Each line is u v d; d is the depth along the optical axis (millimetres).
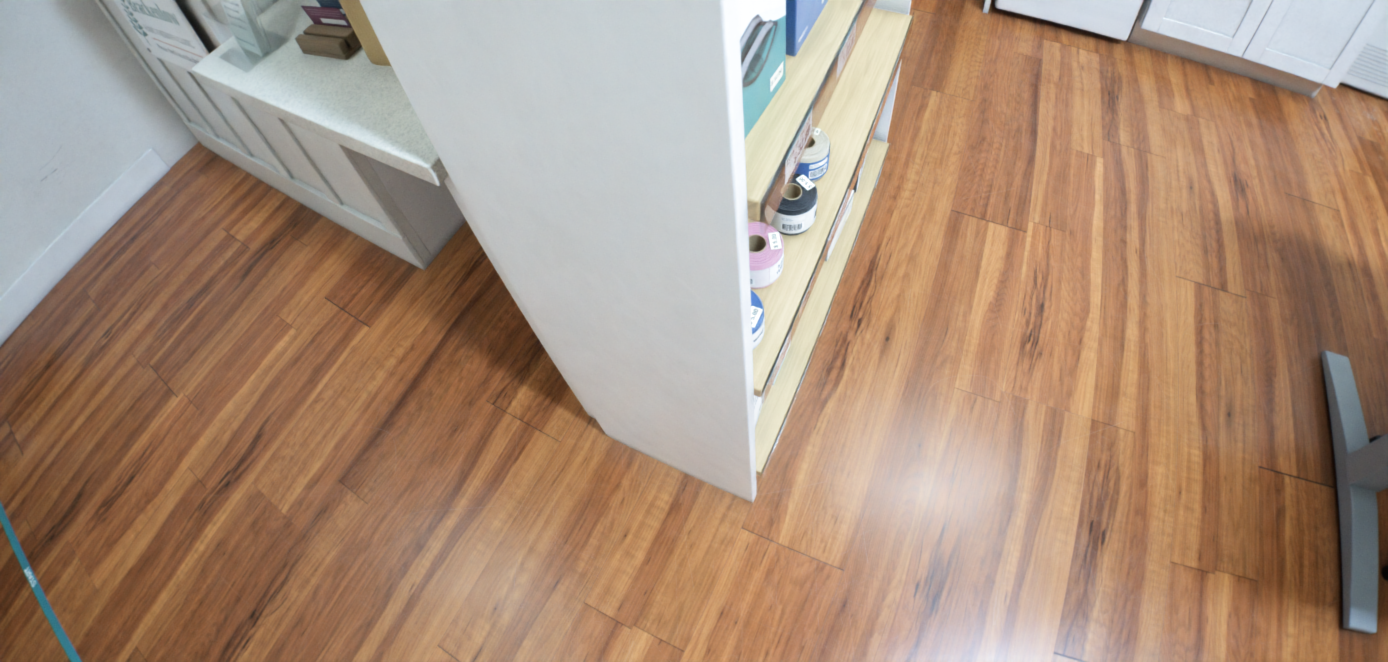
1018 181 1438
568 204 483
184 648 804
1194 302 1151
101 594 852
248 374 1221
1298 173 1357
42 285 1402
